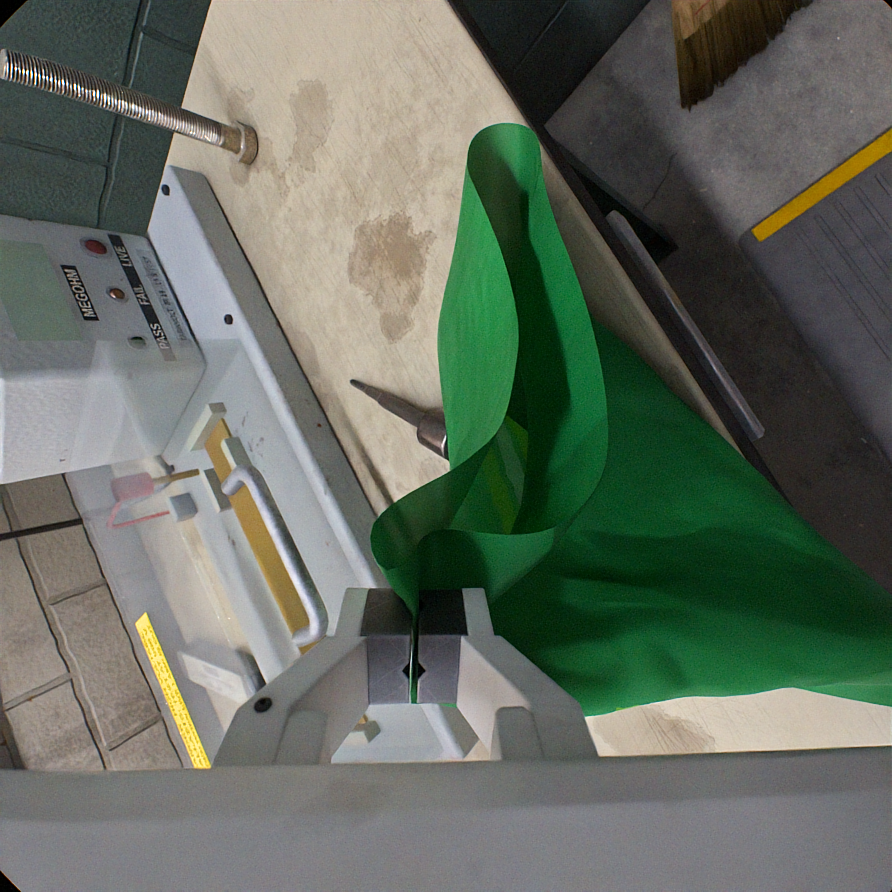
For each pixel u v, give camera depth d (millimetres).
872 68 719
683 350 191
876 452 818
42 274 310
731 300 903
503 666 76
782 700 187
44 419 320
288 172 303
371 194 264
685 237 928
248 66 305
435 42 219
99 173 669
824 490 875
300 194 301
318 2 258
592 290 199
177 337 357
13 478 368
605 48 932
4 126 561
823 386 844
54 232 330
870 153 738
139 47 560
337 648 78
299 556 240
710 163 876
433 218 241
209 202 353
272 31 285
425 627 85
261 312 336
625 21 895
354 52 250
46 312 301
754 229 853
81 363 301
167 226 361
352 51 250
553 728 64
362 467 321
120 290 339
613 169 982
